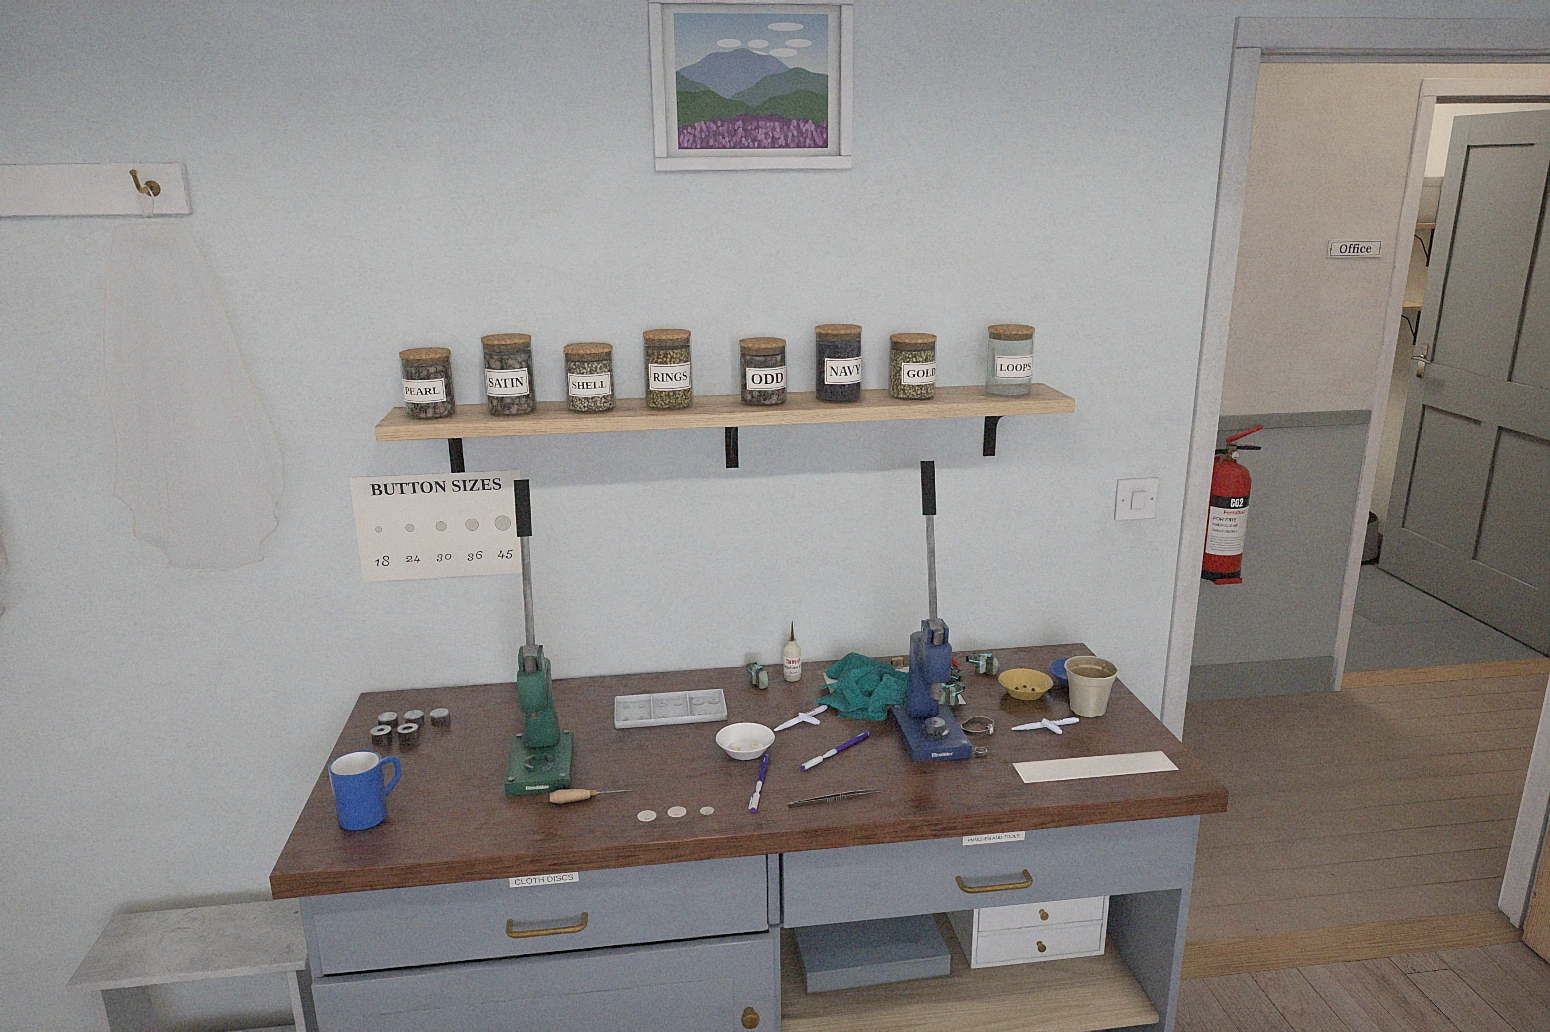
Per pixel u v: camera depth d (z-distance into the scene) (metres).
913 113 1.890
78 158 1.735
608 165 1.847
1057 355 2.058
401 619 2.037
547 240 1.870
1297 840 3.086
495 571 2.029
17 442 1.850
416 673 2.073
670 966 1.679
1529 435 4.255
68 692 1.992
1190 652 2.282
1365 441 3.680
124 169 1.732
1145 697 2.313
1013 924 1.995
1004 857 1.706
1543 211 4.137
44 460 1.865
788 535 2.092
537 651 1.715
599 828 1.621
